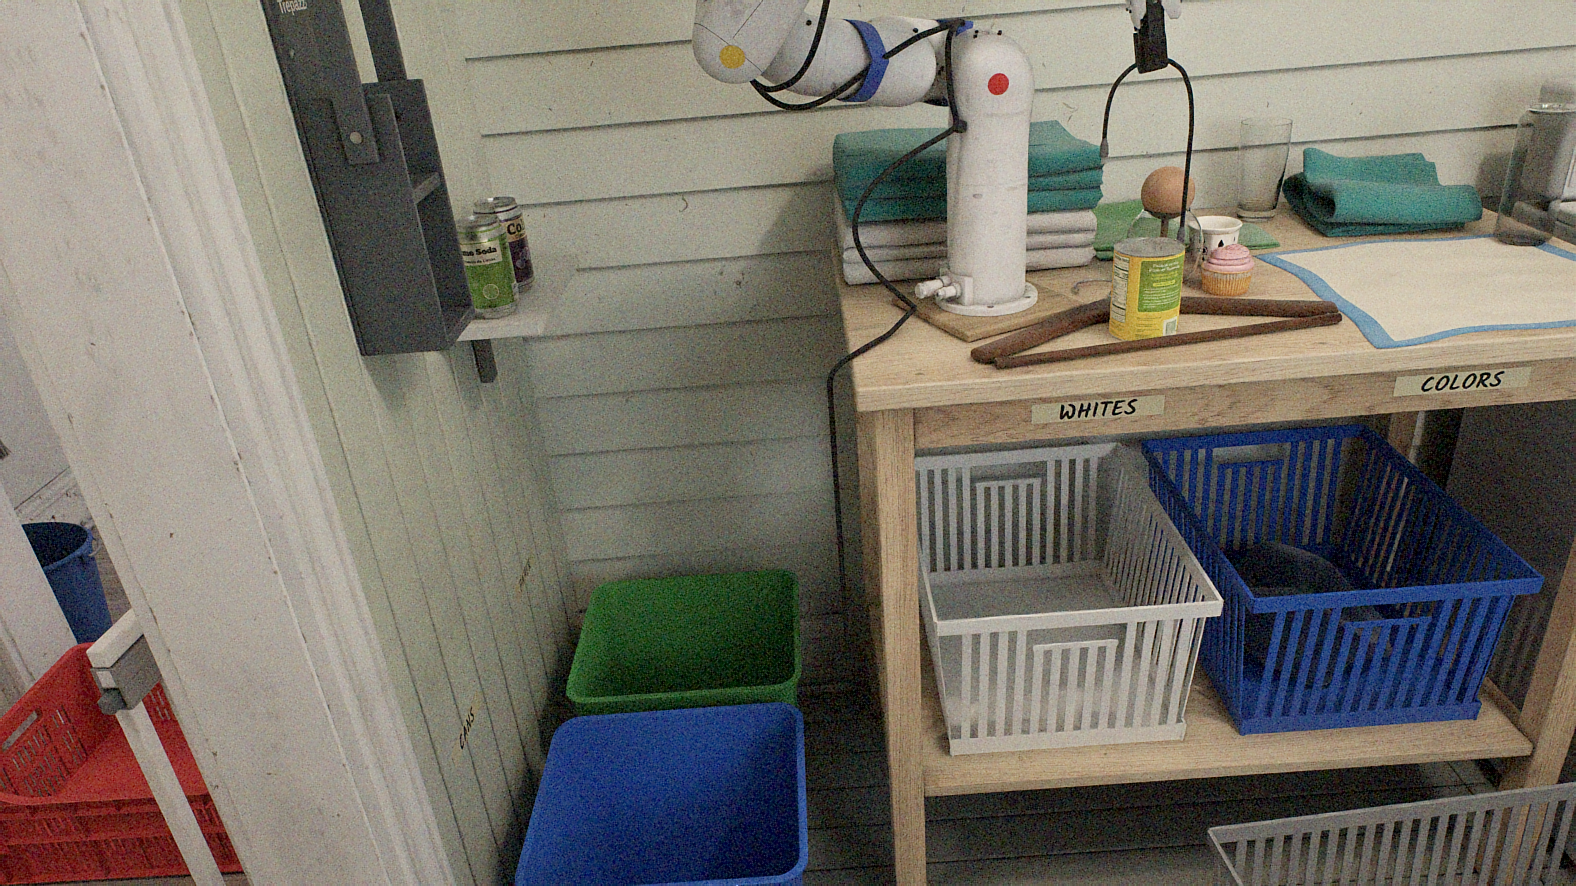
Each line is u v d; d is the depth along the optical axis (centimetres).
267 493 87.5
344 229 104.8
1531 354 112.9
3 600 198.4
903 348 122.8
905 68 115.4
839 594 199.4
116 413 83.4
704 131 160.5
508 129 159.3
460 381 142.0
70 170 74.9
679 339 175.6
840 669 204.1
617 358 176.8
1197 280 135.8
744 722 153.3
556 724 177.4
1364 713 146.8
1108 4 153.4
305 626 93.6
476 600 141.8
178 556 89.5
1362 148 163.2
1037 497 179.9
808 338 175.8
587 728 153.4
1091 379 113.4
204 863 118.8
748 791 158.5
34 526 239.8
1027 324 125.4
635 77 156.6
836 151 151.0
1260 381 113.9
